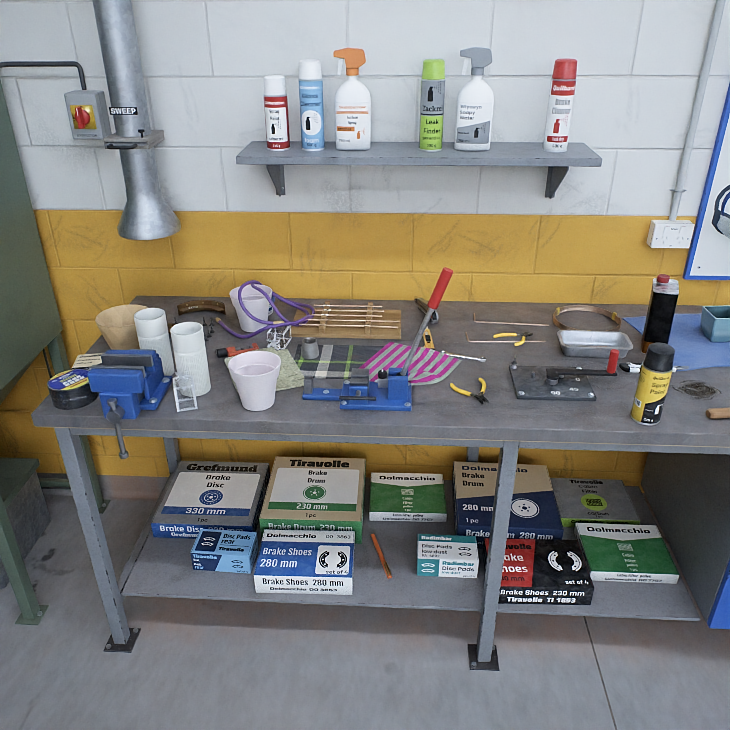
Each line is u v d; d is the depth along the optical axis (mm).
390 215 2129
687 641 2127
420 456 2583
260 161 1853
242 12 1873
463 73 1810
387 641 2136
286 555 2103
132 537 2553
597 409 1668
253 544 2156
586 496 2389
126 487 2753
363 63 1805
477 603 2026
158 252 2239
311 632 2168
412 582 2100
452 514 2371
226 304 2248
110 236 2222
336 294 2274
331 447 2589
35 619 2214
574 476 2584
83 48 1944
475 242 2155
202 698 1968
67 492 2778
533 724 1890
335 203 2121
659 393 1559
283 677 2026
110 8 1747
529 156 1822
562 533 2164
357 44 1894
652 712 1919
